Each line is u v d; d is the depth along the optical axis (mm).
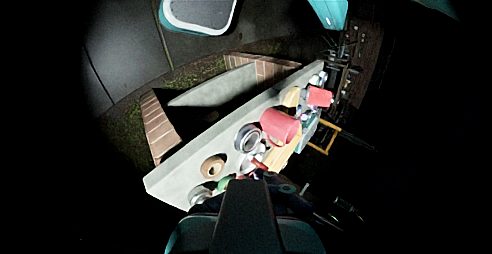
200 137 287
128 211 745
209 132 297
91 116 406
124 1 303
